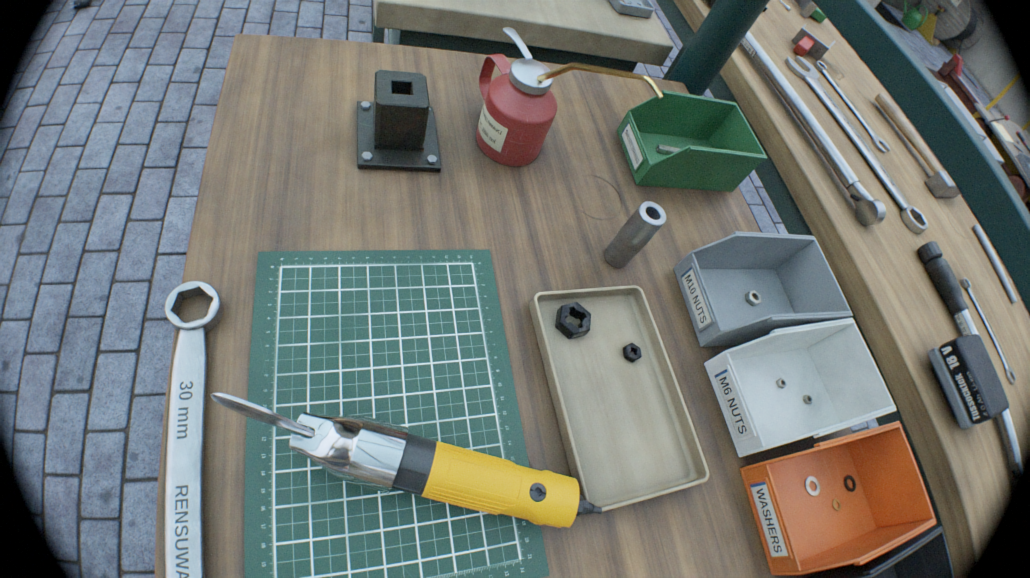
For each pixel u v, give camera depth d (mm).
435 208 499
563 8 750
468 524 354
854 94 983
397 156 511
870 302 642
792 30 1063
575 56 810
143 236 1235
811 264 540
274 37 566
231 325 381
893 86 445
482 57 654
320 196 468
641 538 385
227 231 421
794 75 927
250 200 443
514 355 439
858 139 846
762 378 500
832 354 509
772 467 448
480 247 490
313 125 511
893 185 797
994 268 804
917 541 369
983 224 370
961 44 4780
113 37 1557
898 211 780
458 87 608
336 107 533
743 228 623
